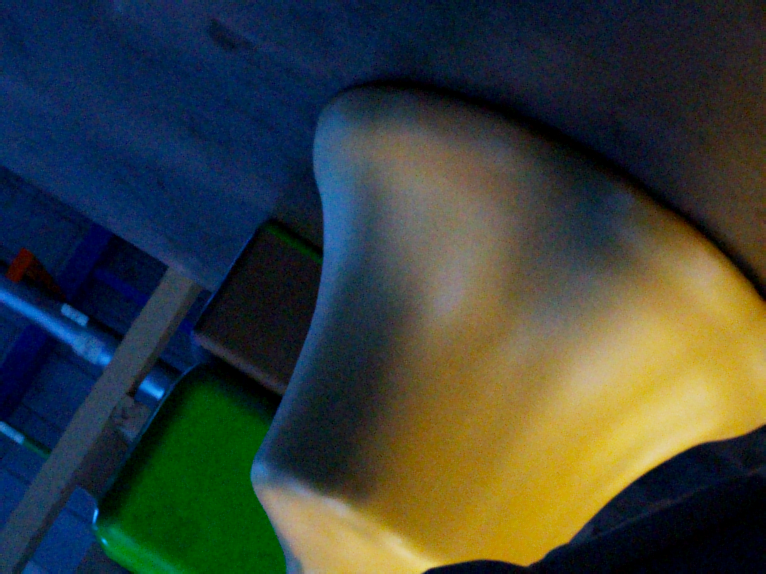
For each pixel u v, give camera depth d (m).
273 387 0.276
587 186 0.169
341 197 0.198
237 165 0.261
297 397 0.197
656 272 0.171
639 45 0.140
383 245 0.188
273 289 0.277
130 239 0.382
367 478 0.184
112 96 0.268
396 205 0.186
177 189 0.303
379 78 0.186
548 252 0.174
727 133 0.145
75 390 4.558
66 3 0.234
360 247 0.192
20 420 4.561
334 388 0.190
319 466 0.188
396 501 0.183
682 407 0.187
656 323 0.176
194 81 0.232
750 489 0.091
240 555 0.270
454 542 0.184
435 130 0.177
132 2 0.215
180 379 0.276
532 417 0.182
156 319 1.445
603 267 0.173
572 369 0.180
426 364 0.183
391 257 0.187
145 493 0.271
